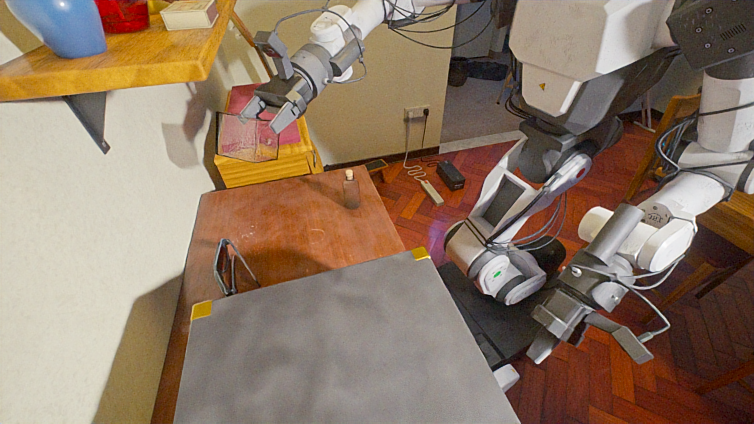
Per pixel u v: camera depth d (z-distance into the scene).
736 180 0.511
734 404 1.108
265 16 1.514
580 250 0.513
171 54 0.333
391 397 0.282
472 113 3.008
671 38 0.468
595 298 0.464
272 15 1.520
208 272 0.598
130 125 0.533
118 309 0.406
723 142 0.511
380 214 0.722
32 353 0.283
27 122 0.331
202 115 0.955
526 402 1.117
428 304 0.354
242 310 0.350
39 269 0.308
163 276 0.532
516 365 1.215
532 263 1.181
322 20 0.633
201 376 0.297
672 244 0.443
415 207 1.945
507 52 4.607
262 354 0.312
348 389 0.287
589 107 0.592
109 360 0.372
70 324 0.329
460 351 0.313
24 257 0.295
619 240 0.454
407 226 1.815
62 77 0.291
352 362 0.306
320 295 0.364
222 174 0.836
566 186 0.768
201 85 1.015
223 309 0.351
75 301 0.342
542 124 0.729
